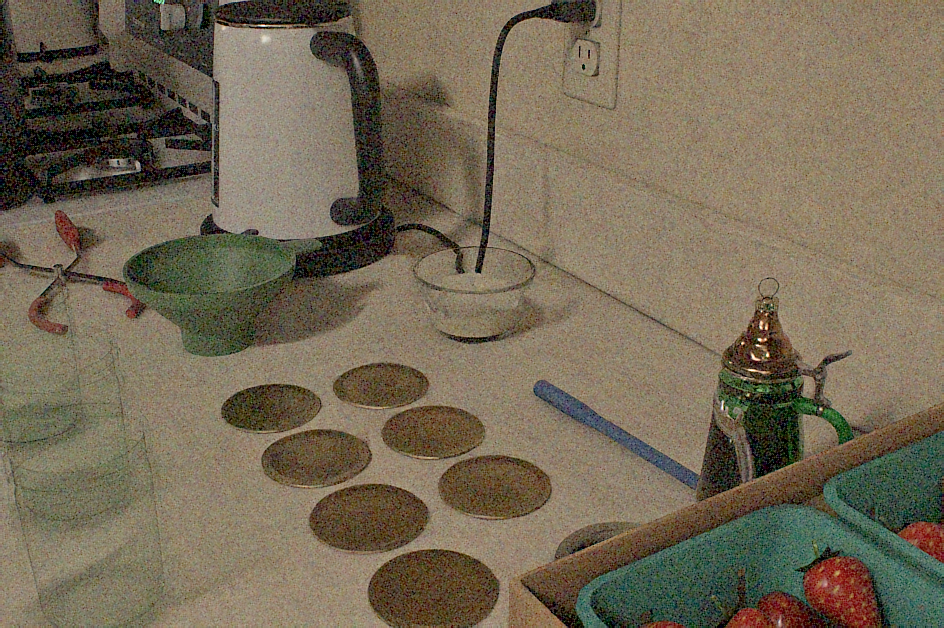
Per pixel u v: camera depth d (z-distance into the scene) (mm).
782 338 525
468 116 1047
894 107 634
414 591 537
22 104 1147
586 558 430
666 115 809
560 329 828
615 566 442
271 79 877
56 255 977
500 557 565
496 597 532
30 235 1027
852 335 672
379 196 875
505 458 652
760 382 520
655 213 813
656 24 797
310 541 578
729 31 735
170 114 1370
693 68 773
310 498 616
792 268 703
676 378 753
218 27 893
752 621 408
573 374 758
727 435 536
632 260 850
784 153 716
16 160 1124
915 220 638
